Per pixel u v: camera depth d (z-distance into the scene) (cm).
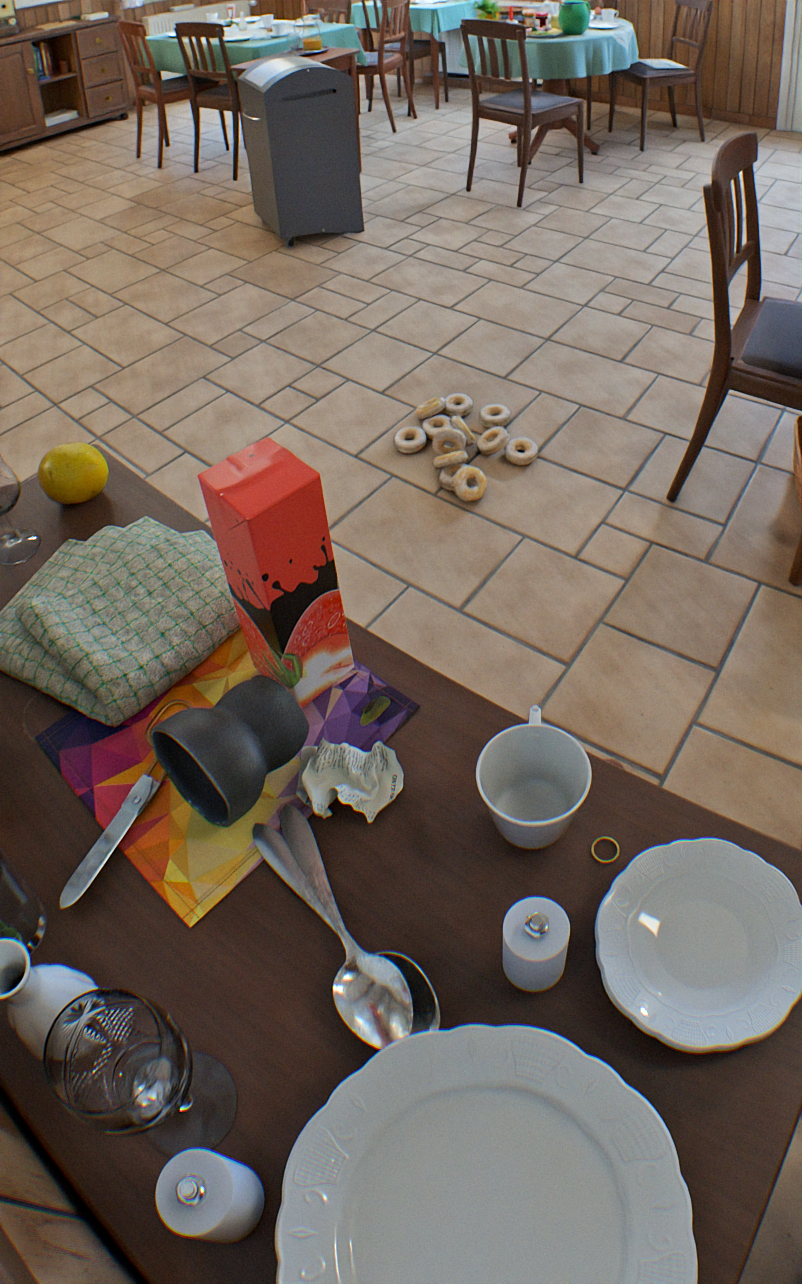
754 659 143.8
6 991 28.8
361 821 48.7
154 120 566.5
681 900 41.1
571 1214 23.4
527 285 306.1
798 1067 30.9
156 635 60.7
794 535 176.1
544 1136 27.0
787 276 305.7
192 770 50.5
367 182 421.6
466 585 167.9
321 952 39.3
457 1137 27.1
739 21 492.4
